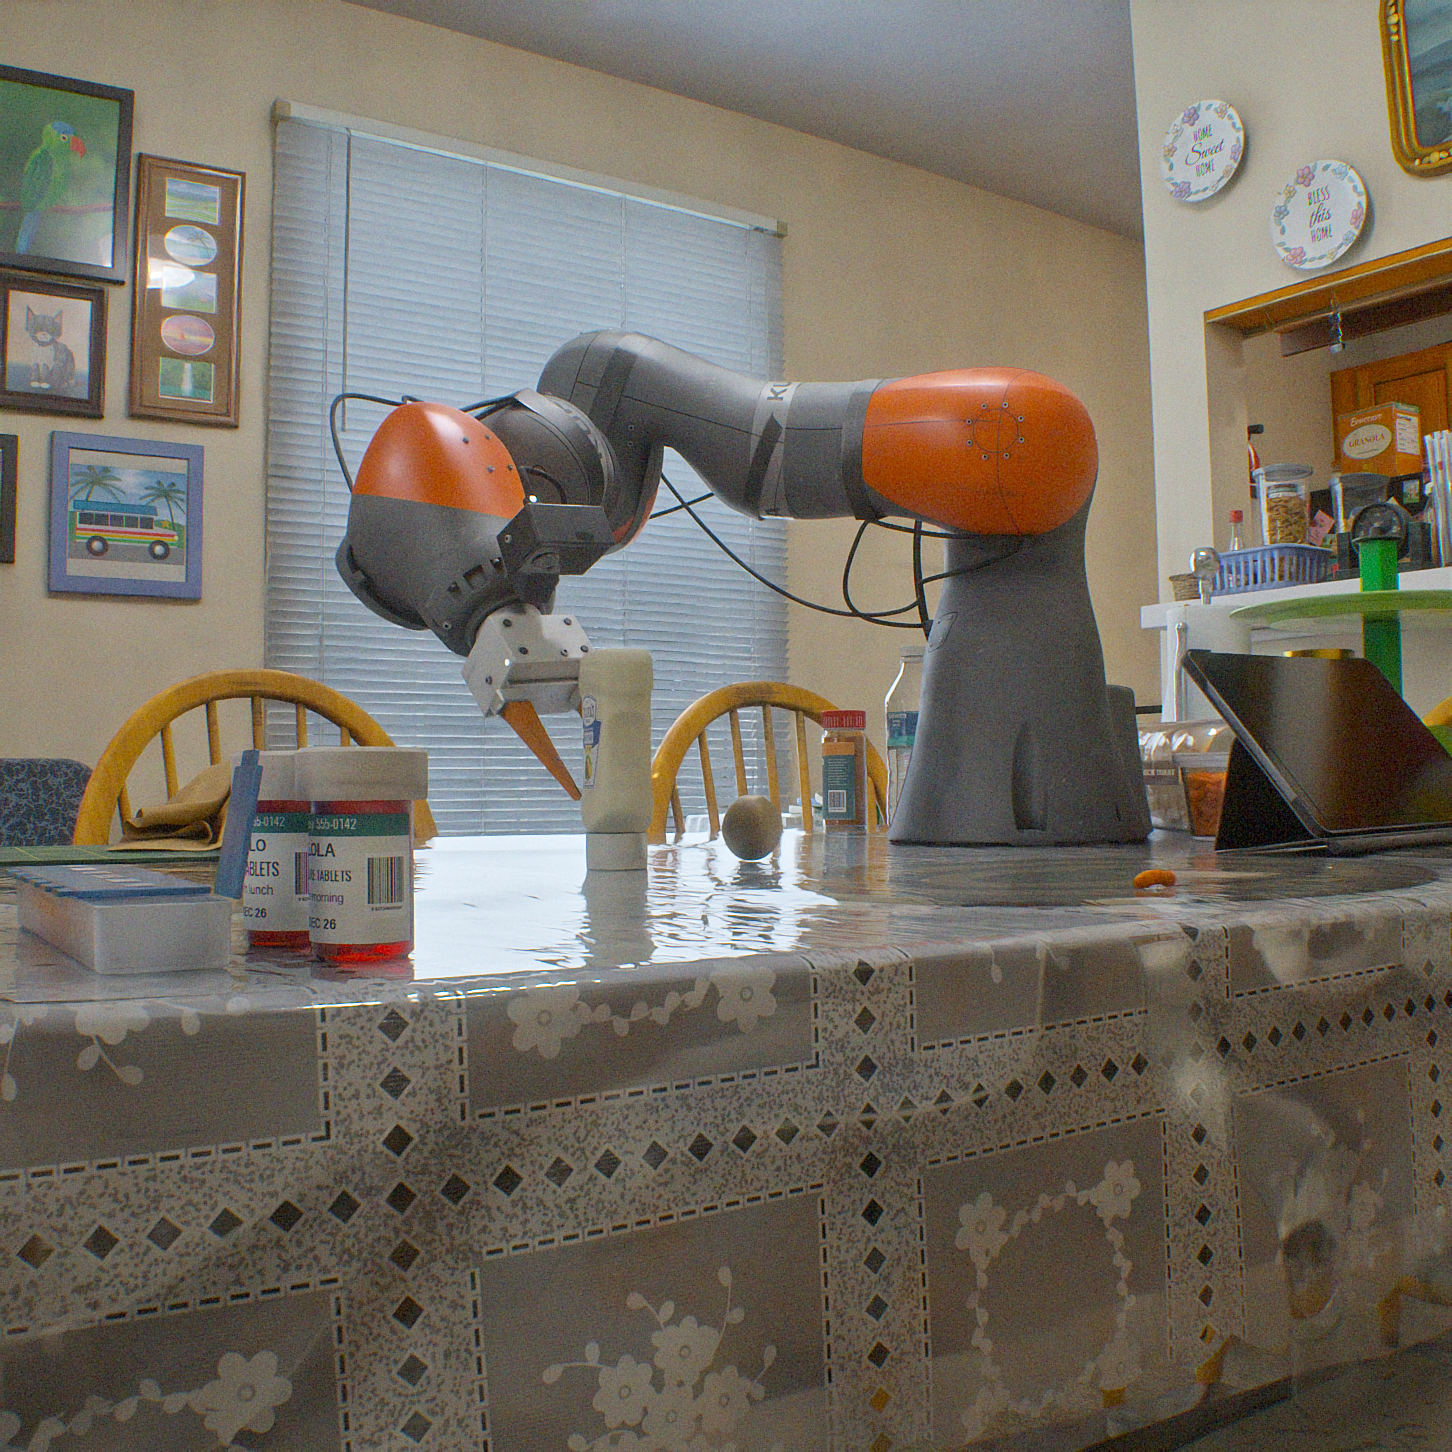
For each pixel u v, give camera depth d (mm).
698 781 3217
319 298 2759
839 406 1337
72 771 2424
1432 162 2162
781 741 3340
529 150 3075
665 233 3219
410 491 1059
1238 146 2471
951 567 1393
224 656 2682
